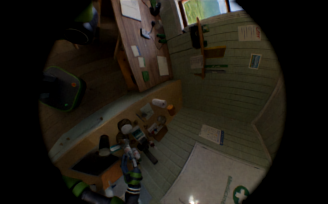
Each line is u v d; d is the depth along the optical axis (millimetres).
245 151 254
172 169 395
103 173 255
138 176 158
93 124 337
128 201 70
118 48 506
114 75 835
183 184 205
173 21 428
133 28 320
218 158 258
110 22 419
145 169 428
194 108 1038
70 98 317
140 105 469
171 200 141
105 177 234
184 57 677
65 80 241
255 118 343
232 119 593
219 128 581
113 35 566
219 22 211
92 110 671
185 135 672
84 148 184
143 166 455
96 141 245
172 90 775
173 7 293
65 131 336
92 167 234
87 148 198
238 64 322
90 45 403
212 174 198
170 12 355
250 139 294
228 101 571
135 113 448
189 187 182
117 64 814
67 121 371
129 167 388
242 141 335
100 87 713
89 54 446
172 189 192
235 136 415
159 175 367
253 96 320
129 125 334
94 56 509
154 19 401
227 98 571
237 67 342
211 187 143
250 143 270
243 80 350
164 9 348
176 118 959
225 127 555
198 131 658
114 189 177
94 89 648
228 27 194
